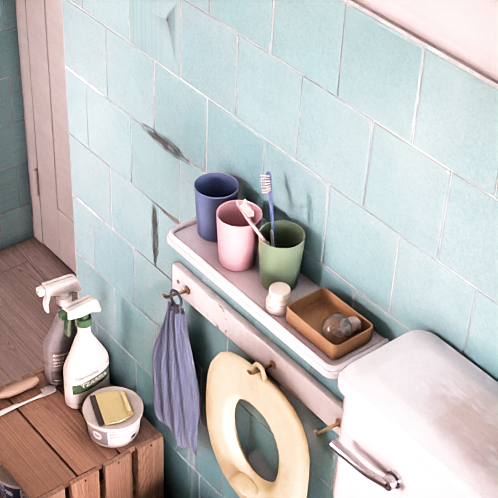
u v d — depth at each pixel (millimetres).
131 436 2620
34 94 3606
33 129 3698
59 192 3723
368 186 1835
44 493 2516
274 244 1993
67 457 2593
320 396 2122
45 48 3445
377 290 1912
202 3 2003
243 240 2004
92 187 2558
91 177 2545
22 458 2586
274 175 2018
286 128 1945
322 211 1950
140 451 2628
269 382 2183
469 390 1730
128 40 2230
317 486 2274
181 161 2236
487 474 1611
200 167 2192
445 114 1649
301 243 1959
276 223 2004
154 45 2165
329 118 1849
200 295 2327
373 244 1877
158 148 2285
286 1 1830
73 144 2555
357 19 1719
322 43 1799
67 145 3565
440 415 1690
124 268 2576
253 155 2046
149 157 2323
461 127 1634
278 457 2350
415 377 1747
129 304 2620
